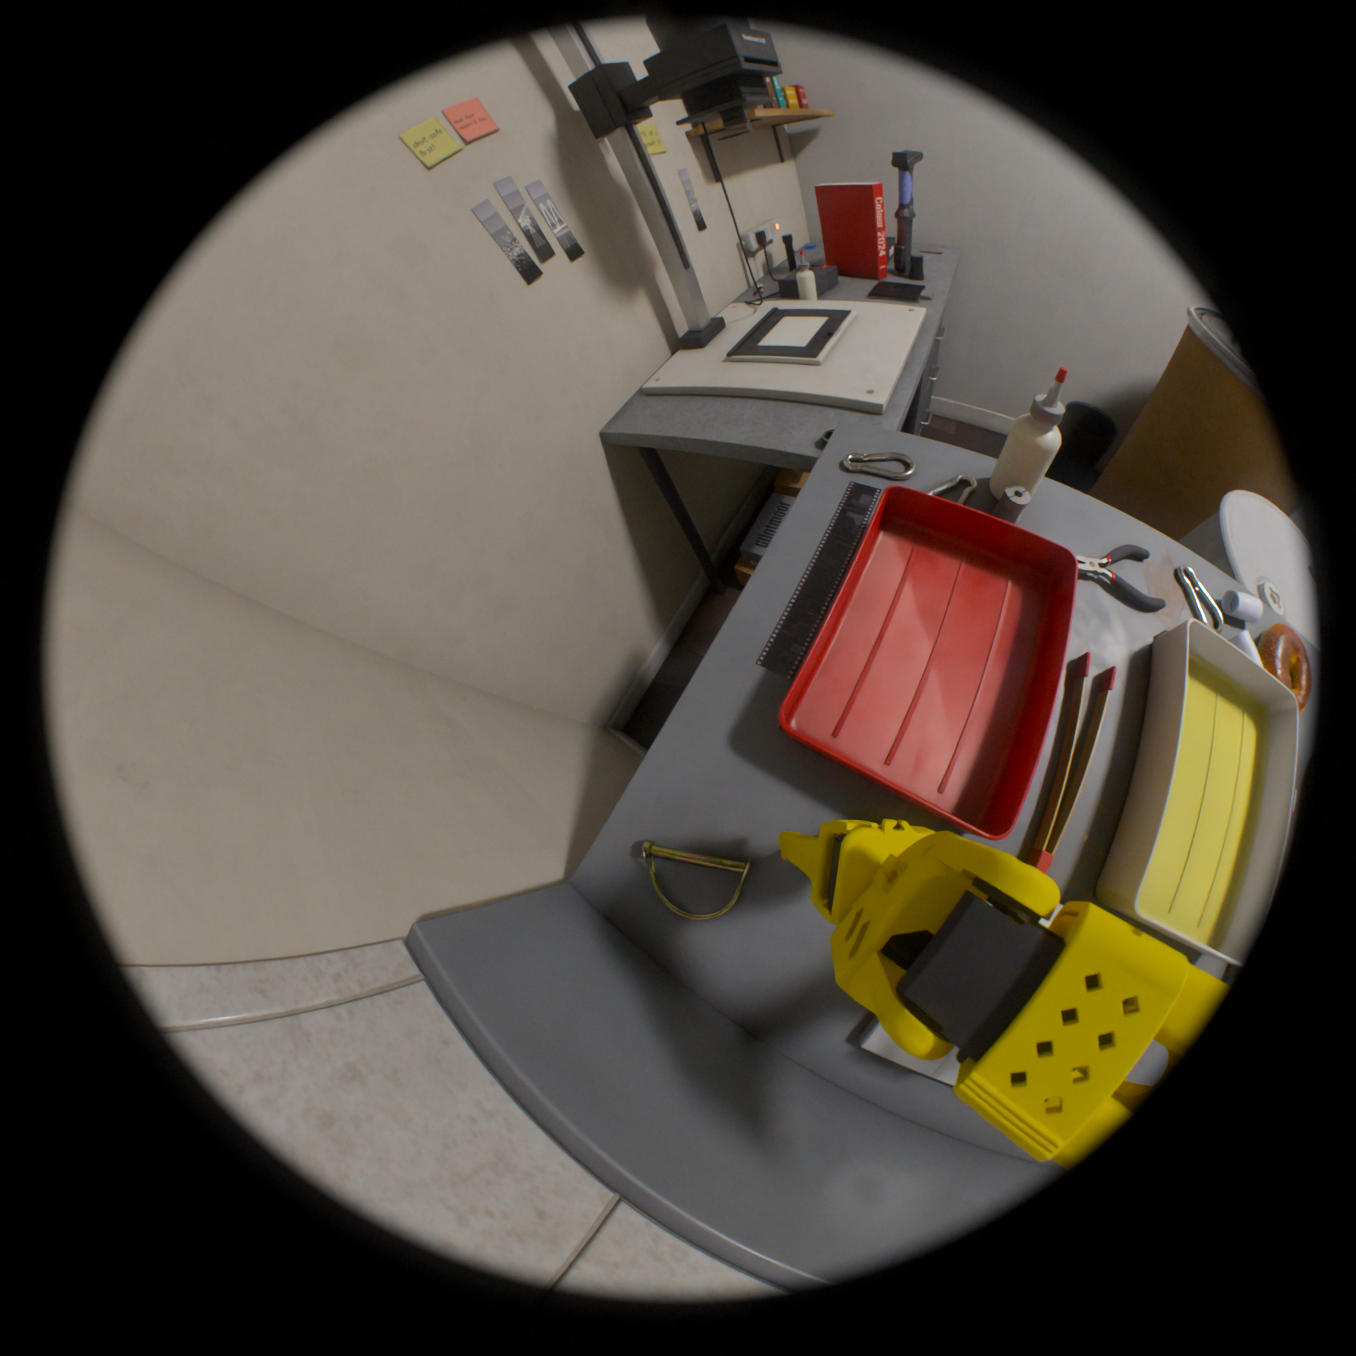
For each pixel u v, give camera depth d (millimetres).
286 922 101
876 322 529
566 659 957
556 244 412
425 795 298
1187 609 155
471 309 390
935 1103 121
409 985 121
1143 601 173
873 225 498
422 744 380
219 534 255
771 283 786
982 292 717
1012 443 211
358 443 372
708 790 277
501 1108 85
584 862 291
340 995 90
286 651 308
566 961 193
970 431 1226
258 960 73
